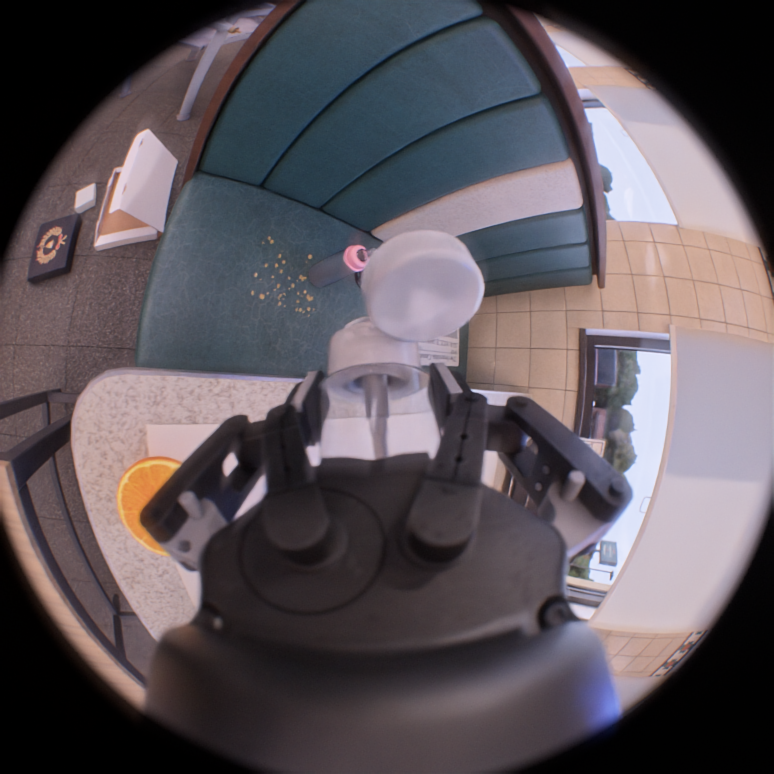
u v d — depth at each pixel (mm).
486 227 526
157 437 126
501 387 990
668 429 469
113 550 84
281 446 65
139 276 497
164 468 108
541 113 153
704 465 323
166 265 291
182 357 342
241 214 370
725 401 267
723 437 263
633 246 535
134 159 218
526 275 737
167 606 106
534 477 71
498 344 1002
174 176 464
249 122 195
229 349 405
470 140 257
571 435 65
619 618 401
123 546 93
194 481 57
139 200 326
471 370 1091
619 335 686
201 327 361
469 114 203
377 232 589
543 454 67
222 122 174
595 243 467
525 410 80
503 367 986
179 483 55
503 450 89
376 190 419
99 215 290
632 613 363
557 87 89
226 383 166
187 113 326
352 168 351
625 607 406
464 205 444
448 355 916
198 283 343
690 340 396
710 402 329
